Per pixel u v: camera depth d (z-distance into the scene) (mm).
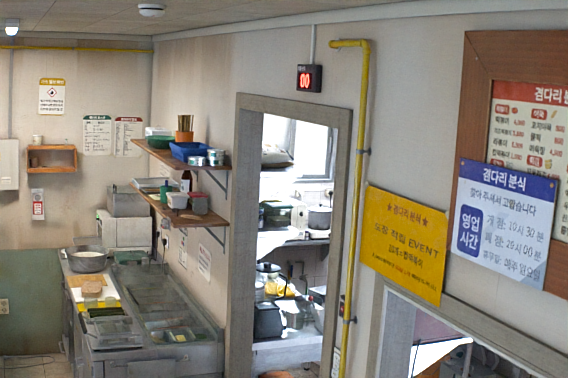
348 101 2199
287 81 2651
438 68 1744
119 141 4941
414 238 1832
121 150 4960
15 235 4746
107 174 4950
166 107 4528
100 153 4900
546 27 1374
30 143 4679
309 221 5530
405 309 2015
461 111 1623
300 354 3616
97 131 4862
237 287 3278
